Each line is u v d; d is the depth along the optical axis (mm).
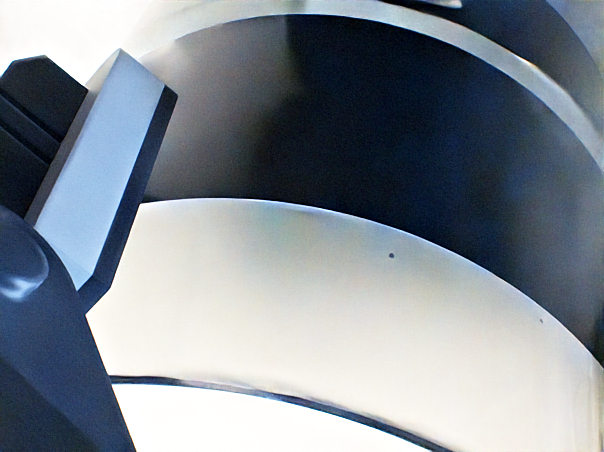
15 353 78
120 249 96
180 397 140
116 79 114
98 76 119
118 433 79
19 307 81
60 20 193
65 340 82
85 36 194
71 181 97
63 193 95
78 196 97
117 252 95
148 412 143
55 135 109
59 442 75
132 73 117
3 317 79
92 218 96
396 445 139
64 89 115
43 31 195
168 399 141
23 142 105
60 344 81
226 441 143
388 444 139
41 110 110
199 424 142
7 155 102
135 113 112
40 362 79
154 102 116
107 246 95
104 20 192
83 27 193
